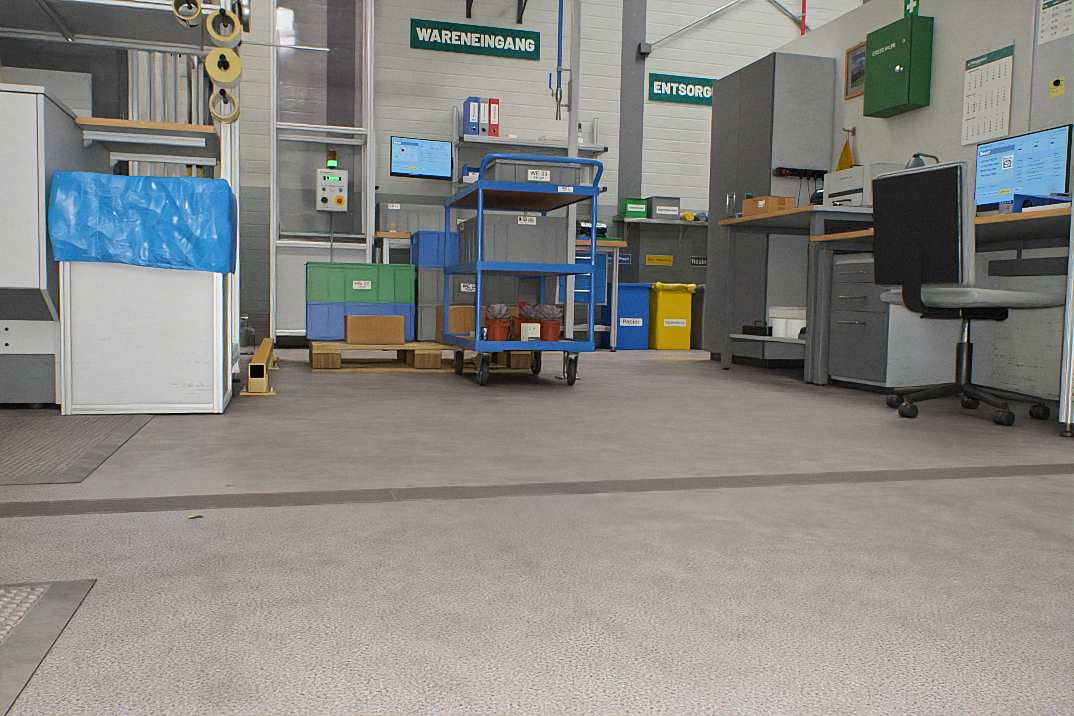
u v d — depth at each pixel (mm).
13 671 882
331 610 1088
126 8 3203
